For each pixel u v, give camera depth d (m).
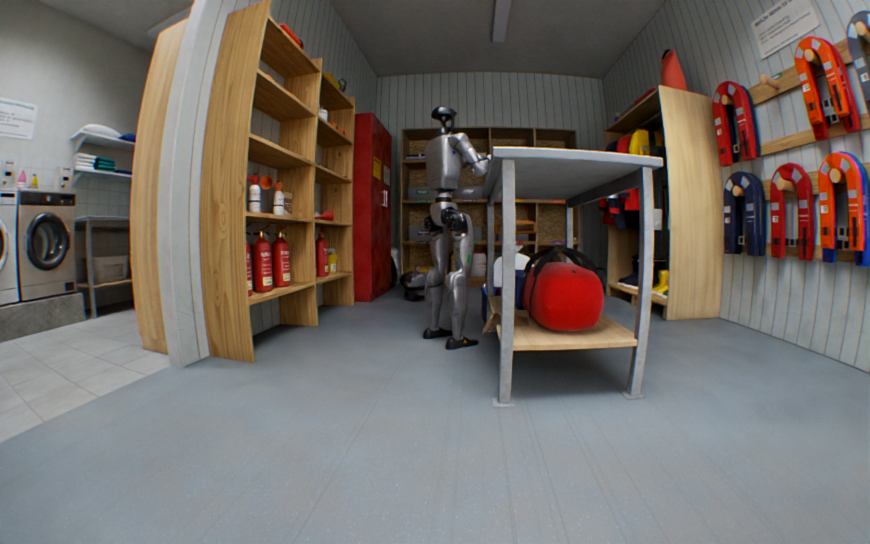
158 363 1.264
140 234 1.349
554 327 1.193
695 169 2.028
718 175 2.010
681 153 2.030
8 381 0.571
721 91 1.651
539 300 1.201
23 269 1.140
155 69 1.269
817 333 1.071
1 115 0.808
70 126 1.713
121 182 2.574
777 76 1.156
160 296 1.239
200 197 1.395
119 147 2.406
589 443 0.833
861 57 0.429
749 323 1.721
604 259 4.423
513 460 0.793
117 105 2.284
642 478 0.636
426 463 0.792
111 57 1.973
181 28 1.235
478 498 0.651
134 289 1.384
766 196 1.506
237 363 1.415
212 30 1.234
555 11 2.757
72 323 1.612
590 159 0.999
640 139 2.495
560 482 0.681
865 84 0.474
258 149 1.597
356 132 3.008
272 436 0.858
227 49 1.320
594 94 4.221
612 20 2.723
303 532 0.511
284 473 0.696
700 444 0.707
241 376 1.271
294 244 2.163
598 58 3.607
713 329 1.803
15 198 1.015
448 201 1.791
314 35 2.410
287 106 1.839
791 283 1.323
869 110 0.505
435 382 1.331
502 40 3.359
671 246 2.100
